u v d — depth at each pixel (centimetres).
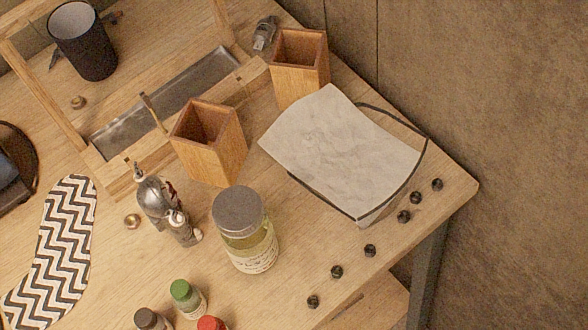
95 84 102.7
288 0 105.2
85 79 102.8
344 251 85.2
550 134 70.1
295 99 93.3
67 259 88.7
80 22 100.3
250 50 102.6
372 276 83.4
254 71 95.6
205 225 89.1
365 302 142.9
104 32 98.0
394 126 93.3
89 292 86.4
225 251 87.0
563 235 80.7
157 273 86.6
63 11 97.6
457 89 79.8
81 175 94.8
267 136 92.8
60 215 92.0
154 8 109.0
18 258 89.8
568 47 59.8
